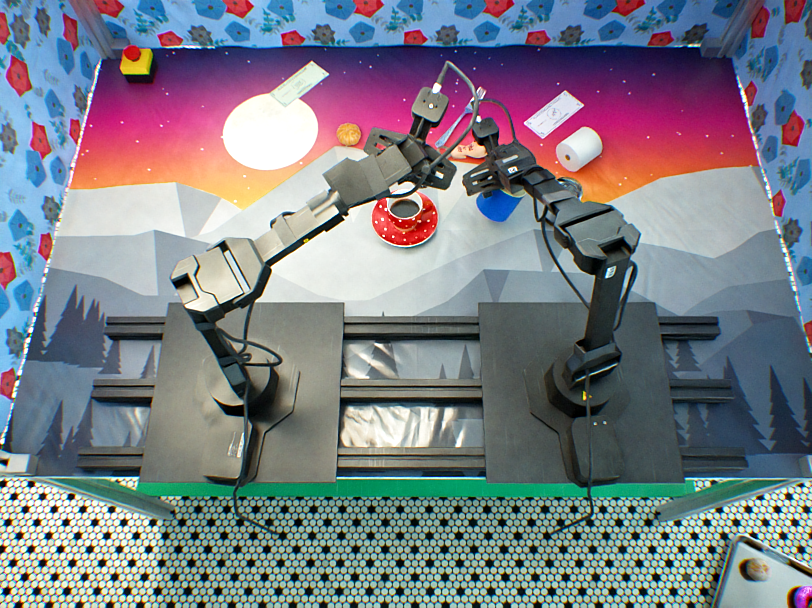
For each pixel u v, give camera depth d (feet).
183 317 4.583
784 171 4.965
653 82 5.623
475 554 6.879
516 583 6.762
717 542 6.913
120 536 6.974
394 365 4.589
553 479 4.114
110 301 4.805
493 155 4.071
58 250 4.982
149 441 4.227
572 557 6.861
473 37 5.721
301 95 5.583
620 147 5.345
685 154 5.312
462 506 7.079
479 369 4.573
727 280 4.845
